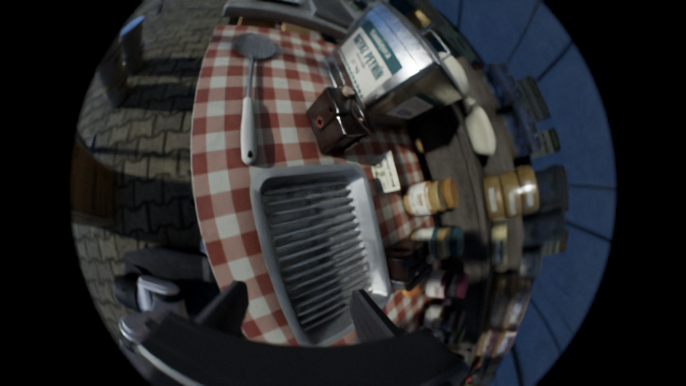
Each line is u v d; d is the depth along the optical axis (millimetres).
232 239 193
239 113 229
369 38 260
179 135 636
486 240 395
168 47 477
